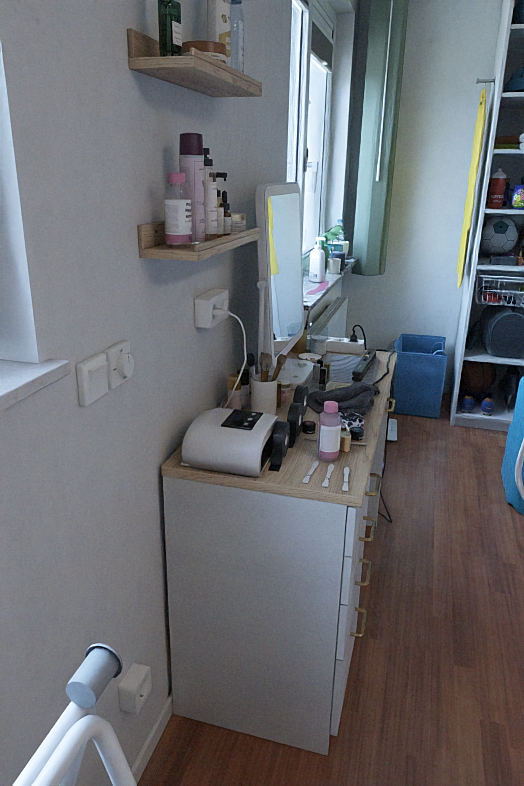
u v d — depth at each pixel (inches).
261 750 59.64
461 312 144.58
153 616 56.62
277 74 76.76
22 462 34.67
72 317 37.97
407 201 145.29
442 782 56.81
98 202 39.41
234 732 61.51
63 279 36.57
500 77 111.99
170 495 53.80
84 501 41.94
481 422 135.63
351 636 62.97
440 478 113.49
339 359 83.86
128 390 46.52
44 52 32.54
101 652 18.31
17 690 36.70
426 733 61.75
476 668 69.98
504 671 69.62
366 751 59.72
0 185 31.96
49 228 34.68
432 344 153.03
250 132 68.70
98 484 43.60
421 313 153.22
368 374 77.83
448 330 152.73
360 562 63.86
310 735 58.76
